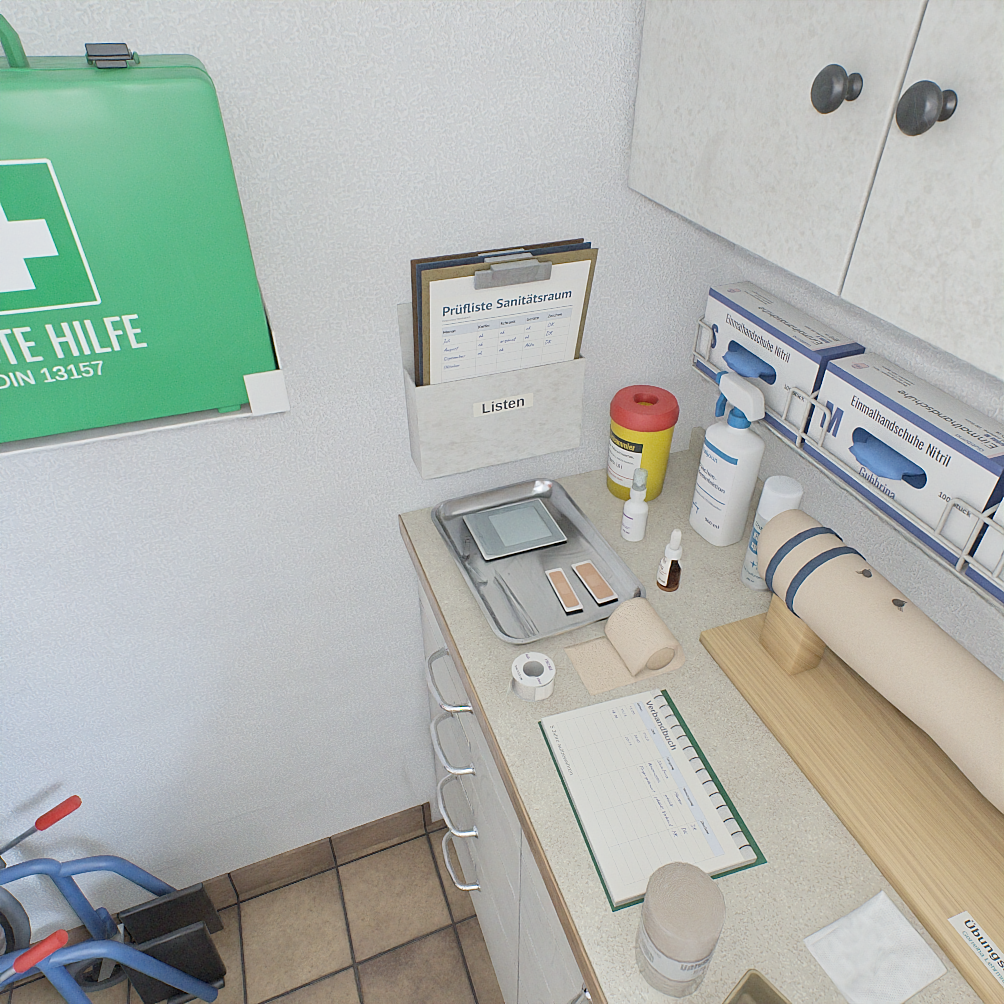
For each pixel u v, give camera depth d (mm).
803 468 1080
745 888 715
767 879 722
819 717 848
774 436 1126
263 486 1062
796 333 952
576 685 904
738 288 1073
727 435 1024
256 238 873
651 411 1104
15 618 1043
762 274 1075
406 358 1025
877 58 590
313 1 768
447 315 920
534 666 904
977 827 748
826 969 661
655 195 915
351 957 1498
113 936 1370
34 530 980
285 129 821
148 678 1185
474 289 906
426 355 955
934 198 568
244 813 1459
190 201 689
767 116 712
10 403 734
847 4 606
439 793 1280
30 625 1057
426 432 1028
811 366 919
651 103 884
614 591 1033
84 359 734
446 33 825
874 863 733
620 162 979
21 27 704
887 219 610
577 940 679
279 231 877
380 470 1118
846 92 598
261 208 857
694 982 631
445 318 922
